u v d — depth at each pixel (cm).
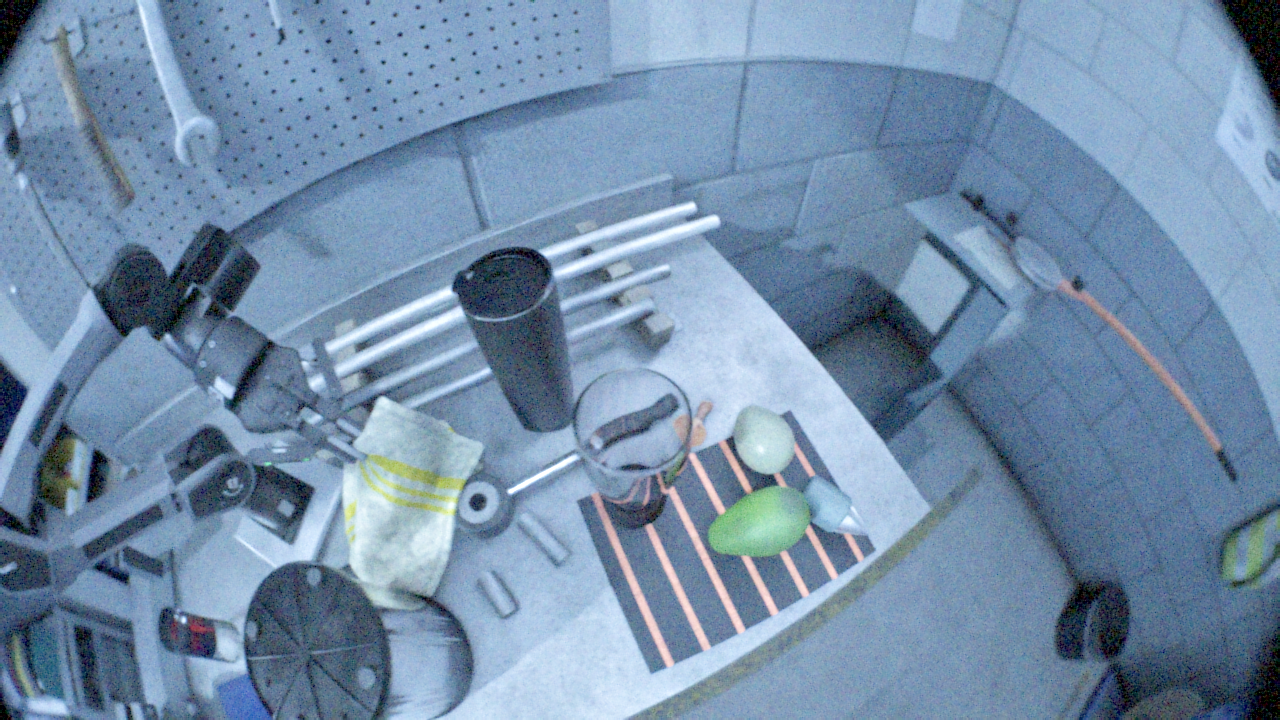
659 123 58.2
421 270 56.6
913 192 107.1
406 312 52.4
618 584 39.0
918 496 42.4
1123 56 32.0
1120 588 73.8
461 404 50.2
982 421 139.2
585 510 43.1
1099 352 81.1
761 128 66.9
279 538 38.4
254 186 34.1
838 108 69.5
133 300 16.8
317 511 41.1
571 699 33.0
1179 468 53.1
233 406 26.2
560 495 44.2
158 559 33.9
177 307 21.8
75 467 71.6
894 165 92.3
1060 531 107.7
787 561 39.5
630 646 35.9
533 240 62.8
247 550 38.6
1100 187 62.1
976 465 132.8
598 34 41.7
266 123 29.9
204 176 28.8
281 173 35.3
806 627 108.9
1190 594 40.2
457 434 48.1
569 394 44.3
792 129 69.8
